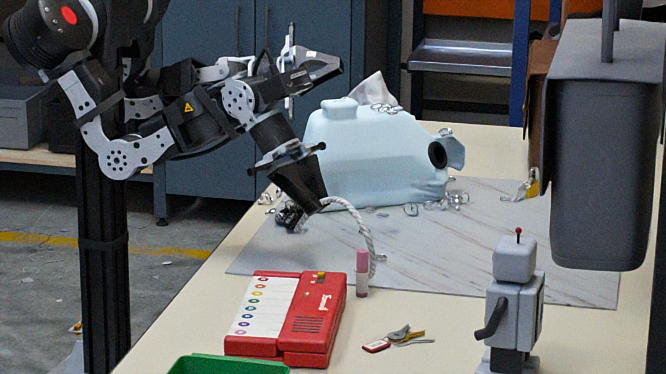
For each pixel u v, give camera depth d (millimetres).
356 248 2313
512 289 1842
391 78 5253
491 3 5043
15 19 2275
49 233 4860
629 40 1554
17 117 5005
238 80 2218
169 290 4423
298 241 2338
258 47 4674
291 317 1968
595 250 1466
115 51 2399
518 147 2836
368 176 2478
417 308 2105
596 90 1424
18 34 2267
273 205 2507
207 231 4897
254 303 2029
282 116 2228
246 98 2209
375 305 2113
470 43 5086
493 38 5199
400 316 2078
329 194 2464
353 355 1956
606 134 1434
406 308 2104
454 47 5101
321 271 2122
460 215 2461
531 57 2712
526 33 3222
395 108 2499
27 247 4739
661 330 1454
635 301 2139
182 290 2156
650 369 1469
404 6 5232
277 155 2219
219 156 4812
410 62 4816
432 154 2499
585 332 2035
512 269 1841
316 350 1902
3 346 4040
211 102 2232
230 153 4801
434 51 5061
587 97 1428
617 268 1473
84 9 2326
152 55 4761
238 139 4781
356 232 2380
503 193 2570
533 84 2626
